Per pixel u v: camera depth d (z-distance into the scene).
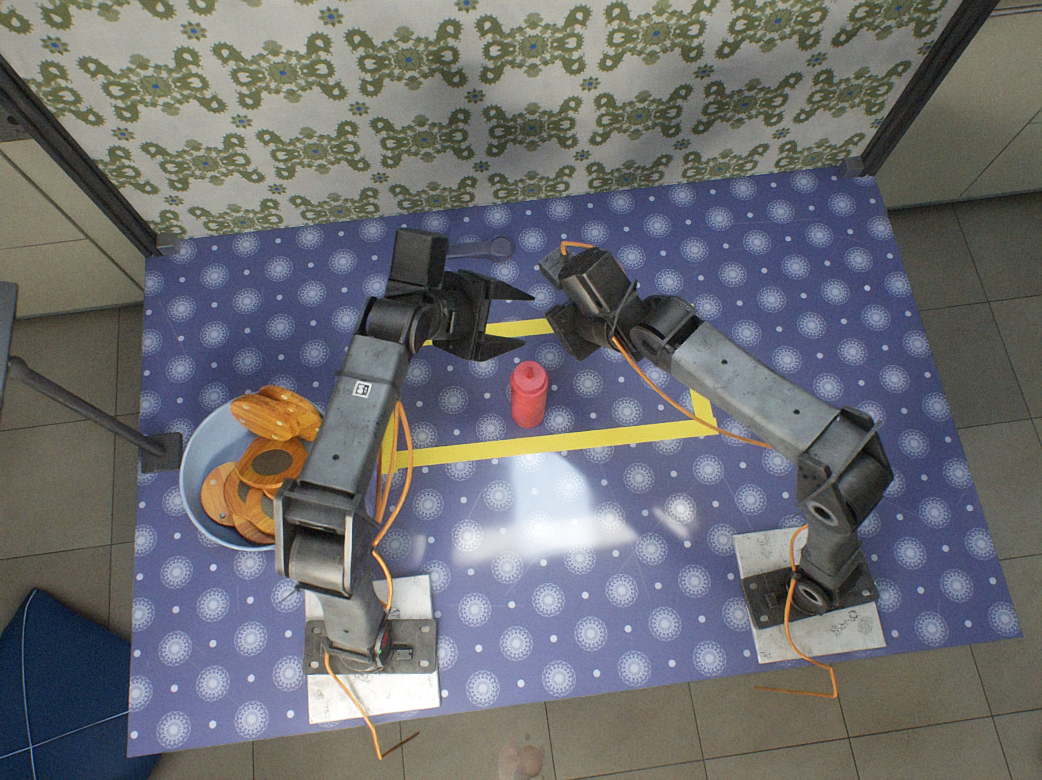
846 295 1.305
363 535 0.777
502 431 1.231
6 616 1.825
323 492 0.752
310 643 1.109
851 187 1.373
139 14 0.904
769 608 1.120
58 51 0.939
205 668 1.119
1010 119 1.720
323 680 1.102
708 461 1.213
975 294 2.079
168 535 1.181
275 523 0.741
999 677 1.765
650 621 1.135
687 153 1.296
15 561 1.867
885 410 1.238
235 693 1.107
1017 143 1.816
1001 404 1.978
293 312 1.302
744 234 1.344
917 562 1.160
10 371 0.852
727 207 1.362
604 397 1.249
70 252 1.707
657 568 1.160
